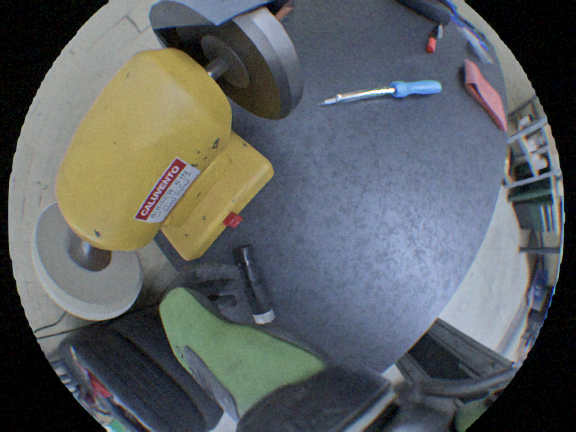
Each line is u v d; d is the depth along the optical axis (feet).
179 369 1.338
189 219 0.643
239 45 0.268
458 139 0.723
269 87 0.357
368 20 0.822
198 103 0.276
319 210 0.747
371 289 0.710
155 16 0.171
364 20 0.823
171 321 0.254
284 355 0.177
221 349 0.196
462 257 0.681
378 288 0.708
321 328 0.711
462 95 0.736
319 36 0.821
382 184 0.738
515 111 1.696
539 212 1.657
